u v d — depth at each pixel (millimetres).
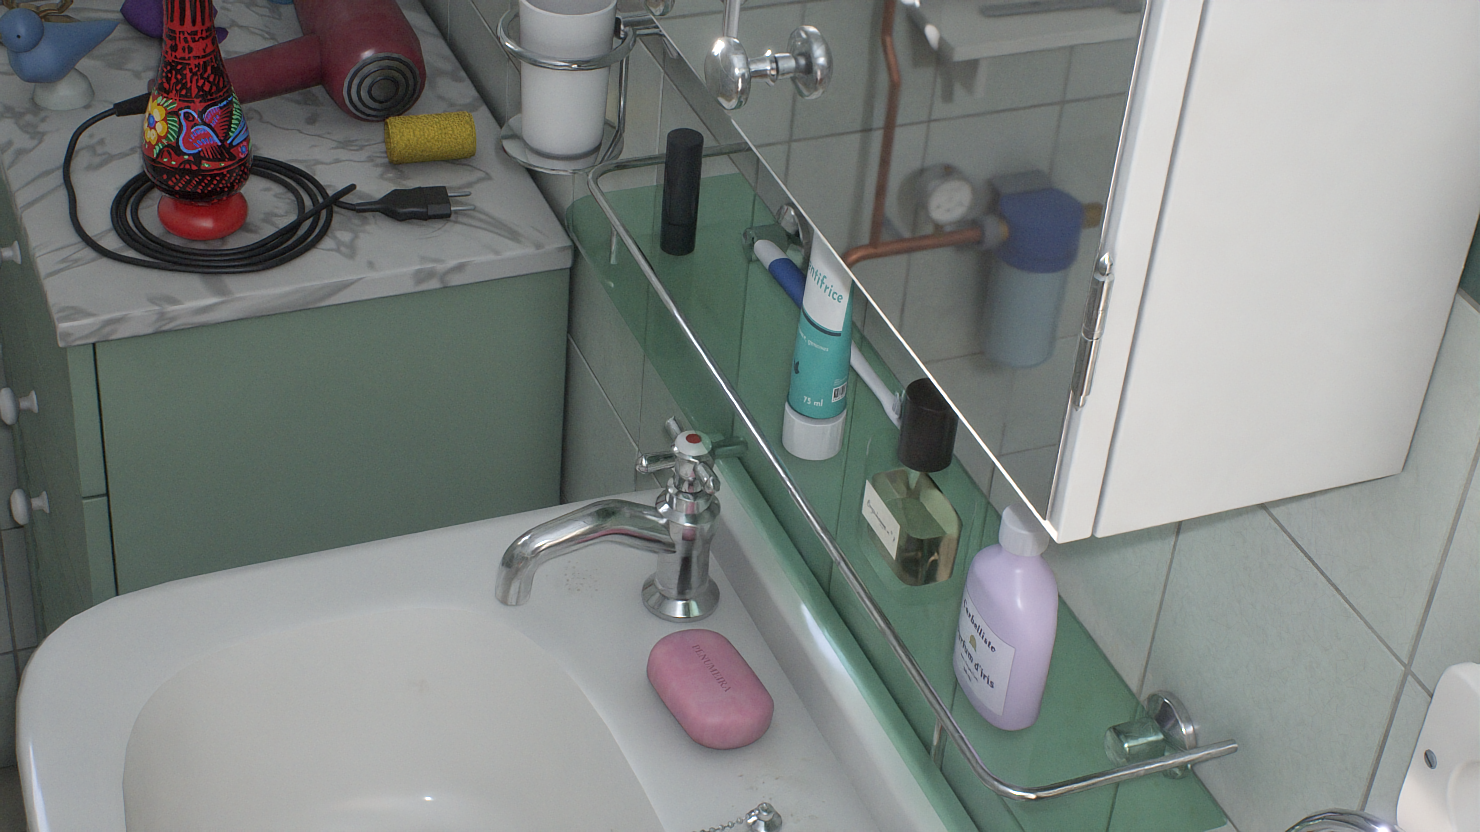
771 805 1357
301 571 1501
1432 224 833
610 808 1432
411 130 1822
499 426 1860
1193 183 779
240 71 1844
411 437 1834
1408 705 930
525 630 1477
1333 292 834
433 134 1826
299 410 1780
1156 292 801
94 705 1396
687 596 1488
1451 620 896
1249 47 755
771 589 1467
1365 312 846
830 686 1405
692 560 1473
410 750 1531
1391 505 918
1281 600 999
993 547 1062
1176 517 872
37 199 1769
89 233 1739
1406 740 935
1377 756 957
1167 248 792
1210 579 1048
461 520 1900
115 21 1880
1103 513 856
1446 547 893
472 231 1780
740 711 1391
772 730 1422
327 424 1797
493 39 1893
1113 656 1139
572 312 1826
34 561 2261
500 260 1760
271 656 1465
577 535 1432
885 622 1086
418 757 1534
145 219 1759
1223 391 842
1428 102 798
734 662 1424
